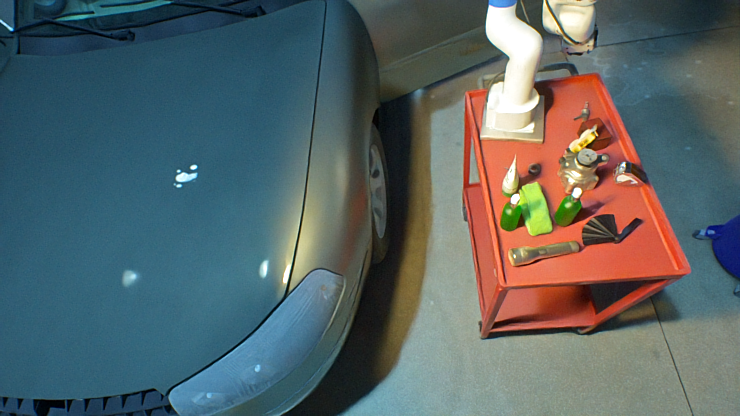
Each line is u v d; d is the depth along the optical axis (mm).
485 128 1079
